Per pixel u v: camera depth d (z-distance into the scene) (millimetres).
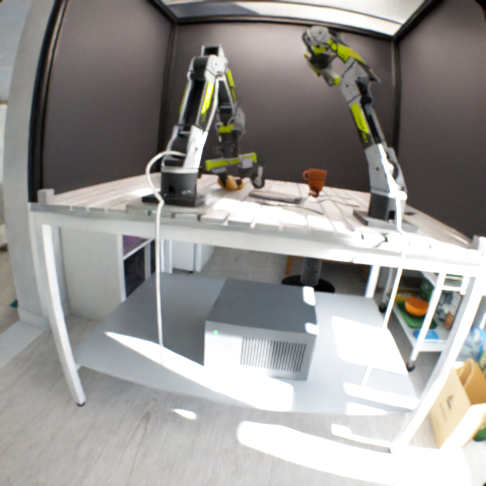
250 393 935
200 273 2462
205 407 1128
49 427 840
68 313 1645
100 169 1126
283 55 1428
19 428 771
